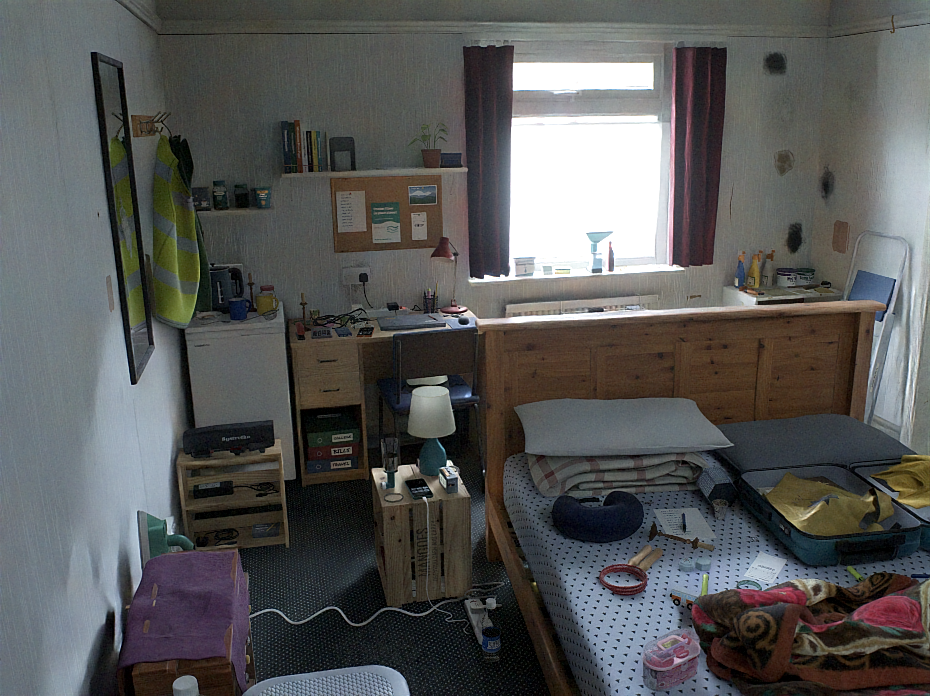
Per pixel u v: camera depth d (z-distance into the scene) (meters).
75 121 2.146
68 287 1.958
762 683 1.876
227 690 1.799
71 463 1.863
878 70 4.367
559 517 2.592
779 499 2.667
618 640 2.084
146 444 2.842
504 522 3.083
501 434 3.279
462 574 3.119
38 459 1.623
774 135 4.822
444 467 3.144
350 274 4.411
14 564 1.434
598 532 2.524
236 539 3.563
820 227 4.957
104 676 1.991
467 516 3.063
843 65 4.634
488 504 3.340
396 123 4.325
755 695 1.824
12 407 1.493
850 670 1.837
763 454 2.970
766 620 1.858
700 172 4.635
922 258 4.144
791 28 4.656
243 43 4.064
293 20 4.065
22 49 1.710
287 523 3.601
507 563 2.950
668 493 2.901
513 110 4.576
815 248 5.021
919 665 1.872
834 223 4.827
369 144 4.321
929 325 4.191
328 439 4.115
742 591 2.060
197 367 3.891
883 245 4.442
